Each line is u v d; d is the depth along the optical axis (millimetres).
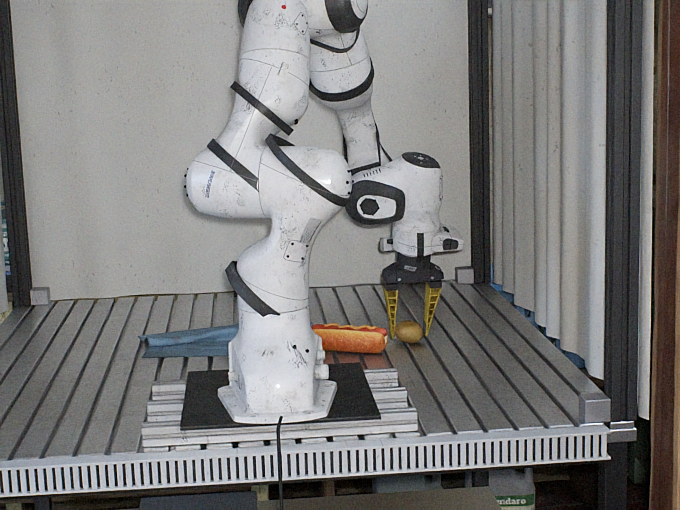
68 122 2678
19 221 2656
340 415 1719
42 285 2736
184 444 1719
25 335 2414
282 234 1739
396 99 2728
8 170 2635
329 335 2193
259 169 1734
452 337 2288
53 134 2683
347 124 2147
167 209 2736
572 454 1729
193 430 1716
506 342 2236
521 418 1791
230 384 1848
